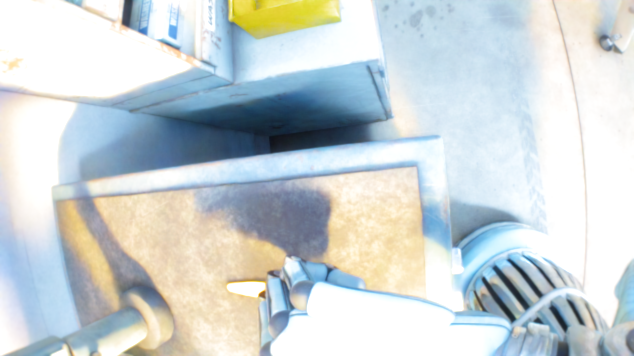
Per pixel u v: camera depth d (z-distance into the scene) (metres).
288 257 0.208
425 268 0.264
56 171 0.433
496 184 1.165
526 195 1.139
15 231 0.334
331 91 0.650
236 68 0.510
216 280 0.302
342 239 0.274
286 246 0.285
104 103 0.481
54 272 0.398
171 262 0.314
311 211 0.280
